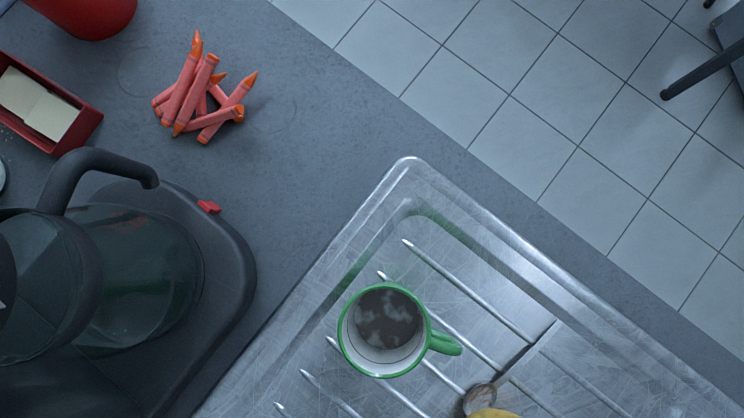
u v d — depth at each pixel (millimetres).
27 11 469
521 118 1375
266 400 422
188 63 409
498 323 428
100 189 403
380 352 400
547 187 1350
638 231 1328
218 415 414
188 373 385
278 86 455
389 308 423
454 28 1414
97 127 452
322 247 435
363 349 383
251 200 441
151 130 451
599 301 421
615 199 1341
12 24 468
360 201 440
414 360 333
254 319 427
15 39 465
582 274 428
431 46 1407
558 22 1412
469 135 1371
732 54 1082
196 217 397
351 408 419
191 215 398
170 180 445
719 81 1382
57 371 341
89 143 451
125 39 464
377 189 437
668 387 412
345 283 431
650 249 1321
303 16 1425
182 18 466
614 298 425
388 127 448
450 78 1394
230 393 417
